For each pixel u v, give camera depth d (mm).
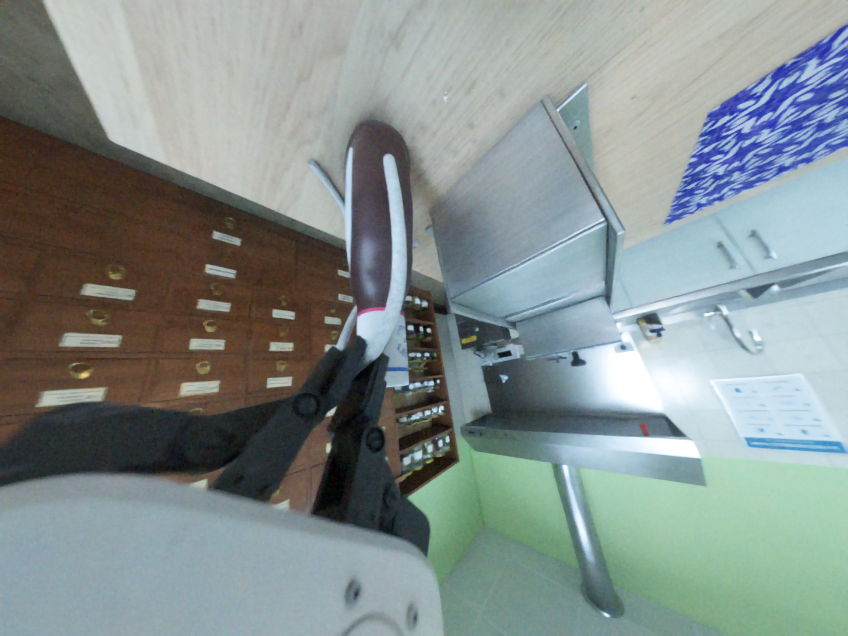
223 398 792
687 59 152
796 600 969
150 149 162
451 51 136
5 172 583
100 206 701
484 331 2063
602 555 1406
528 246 166
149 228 777
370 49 130
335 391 70
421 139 186
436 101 161
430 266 402
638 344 1500
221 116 150
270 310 1007
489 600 1500
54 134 672
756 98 182
